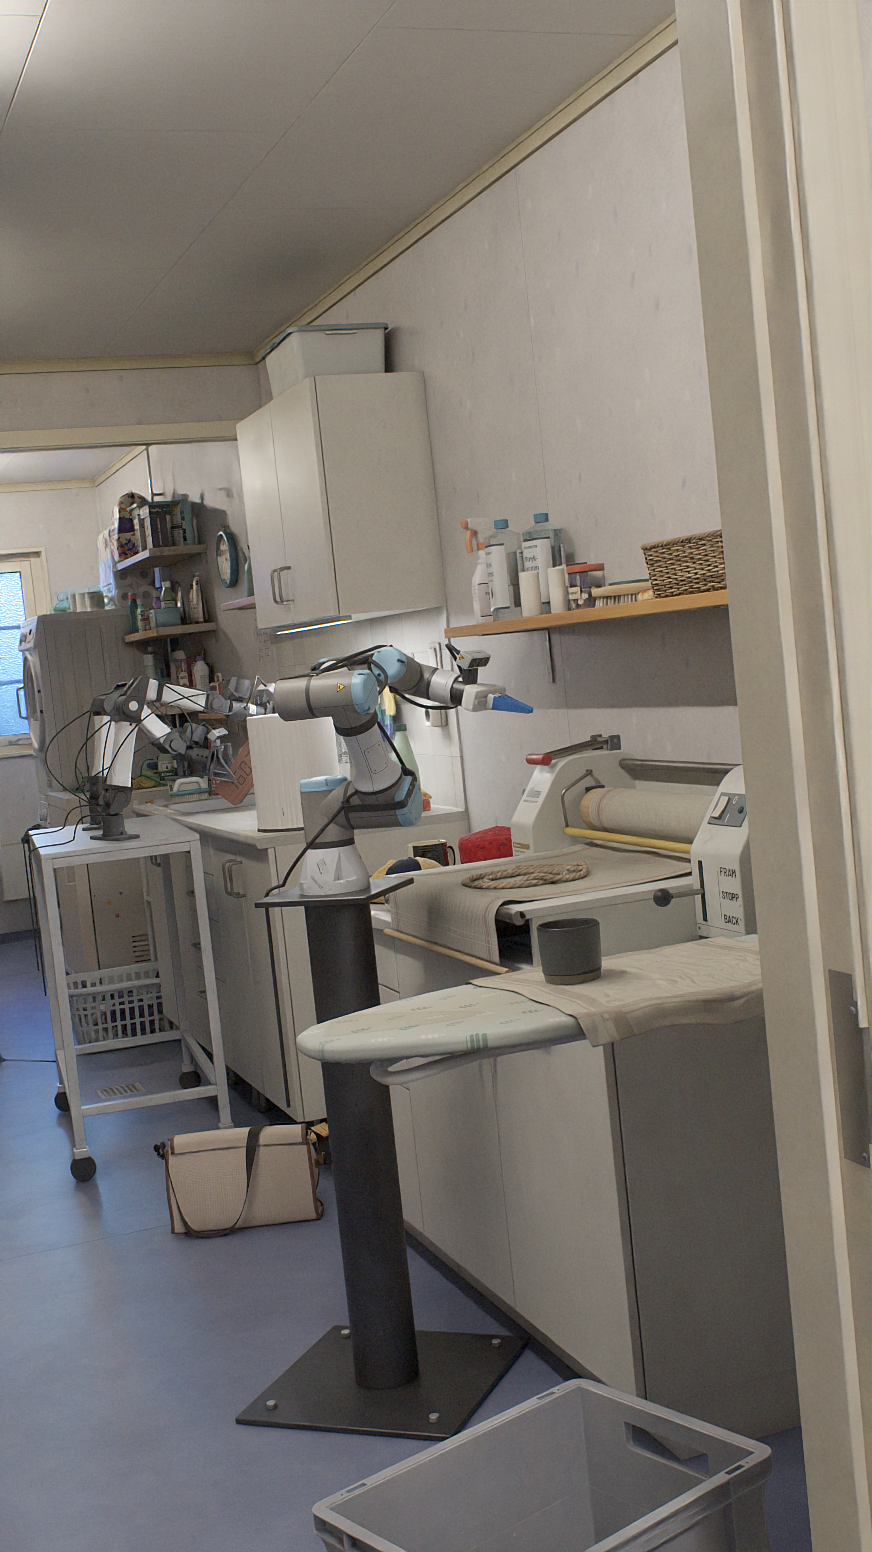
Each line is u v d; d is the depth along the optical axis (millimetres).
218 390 6180
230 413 6198
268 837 4588
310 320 5536
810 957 1332
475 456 4429
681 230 3333
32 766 9438
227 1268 3914
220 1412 3154
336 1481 2842
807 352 1263
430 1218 3643
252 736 4719
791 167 1253
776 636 1320
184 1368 3372
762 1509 1808
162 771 7586
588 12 3179
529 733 4319
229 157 3846
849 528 1267
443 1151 3510
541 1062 2963
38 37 3028
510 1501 1942
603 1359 2867
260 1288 3766
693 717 3522
